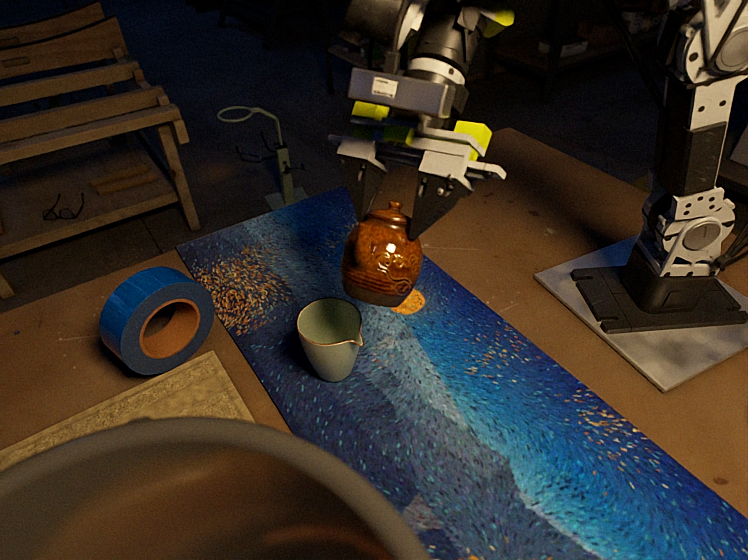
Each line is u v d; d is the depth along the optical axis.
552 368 0.639
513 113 3.127
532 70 3.220
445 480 0.530
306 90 3.473
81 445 0.301
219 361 0.655
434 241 0.850
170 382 0.631
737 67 0.461
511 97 3.319
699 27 0.448
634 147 2.762
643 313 0.688
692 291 0.662
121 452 0.306
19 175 2.283
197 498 0.341
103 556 0.345
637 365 0.635
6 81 3.706
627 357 0.646
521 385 0.619
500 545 0.481
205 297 0.642
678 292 0.658
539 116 3.087
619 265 0.781
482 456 0.550
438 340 0.677
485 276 0.780
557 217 0.897
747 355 0.654
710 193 0.559
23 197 2.139
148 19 4.949
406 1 0.402
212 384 0.628
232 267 0.801
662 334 0.672
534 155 1.073
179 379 0.634
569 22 3.785
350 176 0.508
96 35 2.304
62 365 0.661
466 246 0.838
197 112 3.221
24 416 0.603
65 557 0.327
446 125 0.473
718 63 0.458
